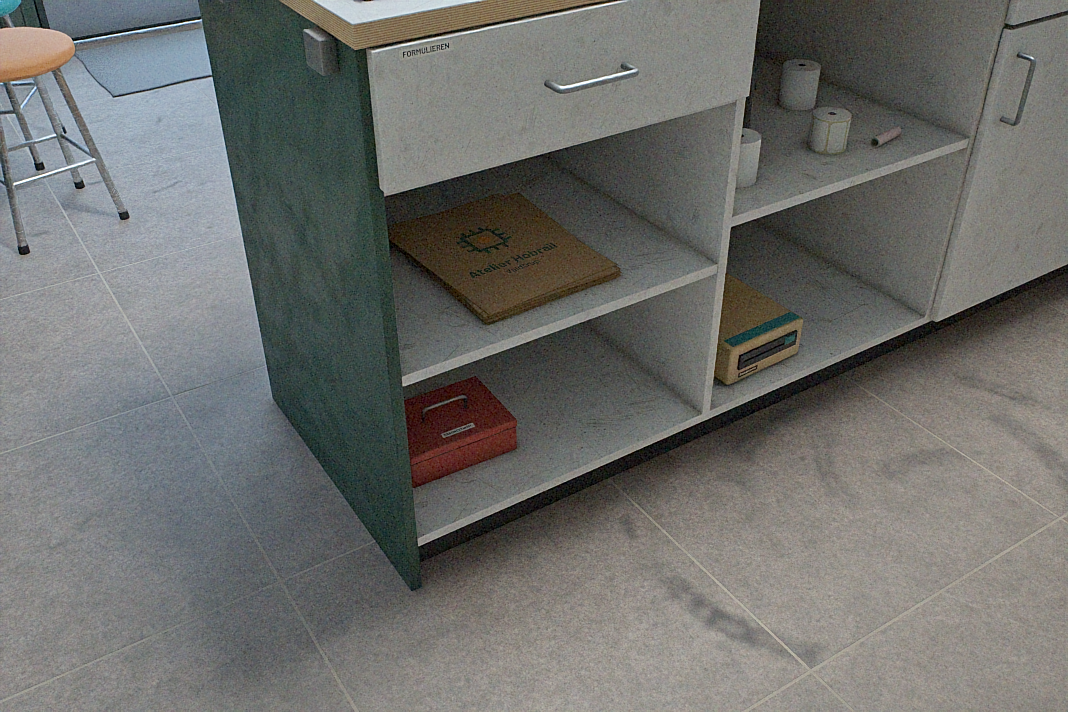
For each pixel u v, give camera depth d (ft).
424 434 5.676
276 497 6.106
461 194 6.296
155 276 8.242
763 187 5.746
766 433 6.562
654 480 6.204
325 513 5.991
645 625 5.295
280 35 4.478
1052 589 5.474
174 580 5.572
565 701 4.920
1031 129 6.488
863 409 6.758
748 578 5.553
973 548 5.723
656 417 6.134
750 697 4.931
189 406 6.838
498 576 5.579
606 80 4.317
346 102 4.064
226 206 9.253
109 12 13.025
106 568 5.648
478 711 4.877
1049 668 5.056
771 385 6.405
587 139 4.662
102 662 5.128
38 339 7.509
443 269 5.423
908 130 6.391
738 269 7.560
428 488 5.636
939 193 6.602
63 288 8.099
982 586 5.495
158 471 6.305
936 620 5.307
